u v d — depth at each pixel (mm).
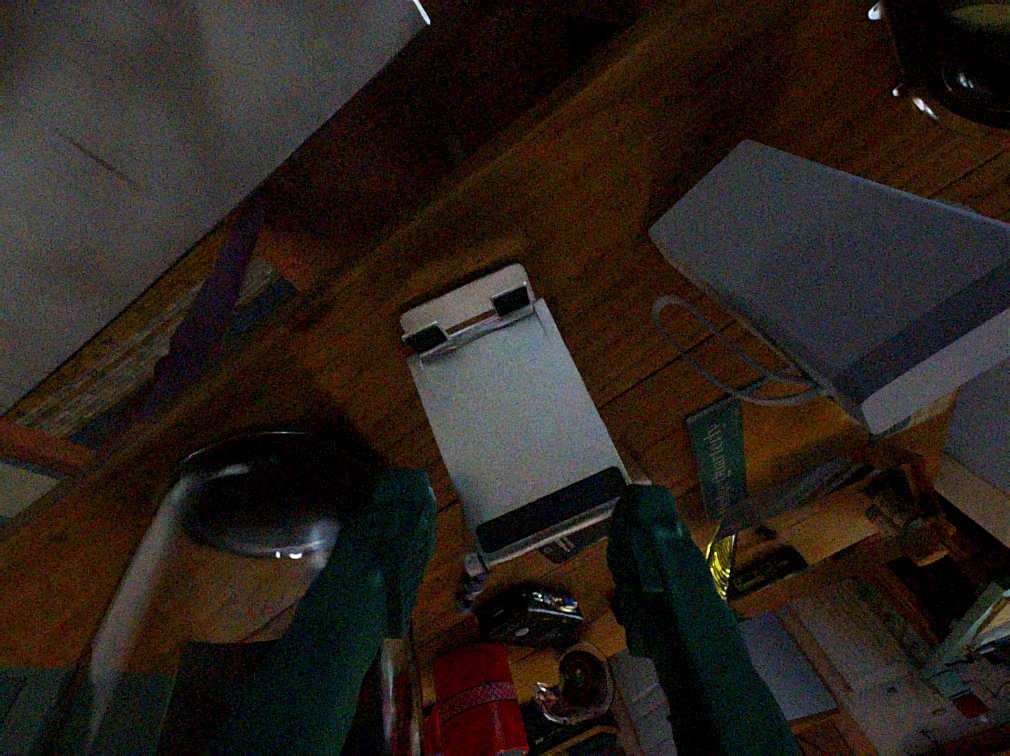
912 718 2149
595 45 738
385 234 186
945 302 118
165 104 189
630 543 122
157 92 186
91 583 255
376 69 199
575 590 452
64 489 220
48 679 1299
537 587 417
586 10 418
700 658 91
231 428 214
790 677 2228
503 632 400
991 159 240
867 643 2274
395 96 779
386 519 127
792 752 75
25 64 174
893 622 2070
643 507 128
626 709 2678
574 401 171
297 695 79
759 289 155
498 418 172
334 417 227
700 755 78
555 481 164
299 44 188
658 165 189
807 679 2271
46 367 243
